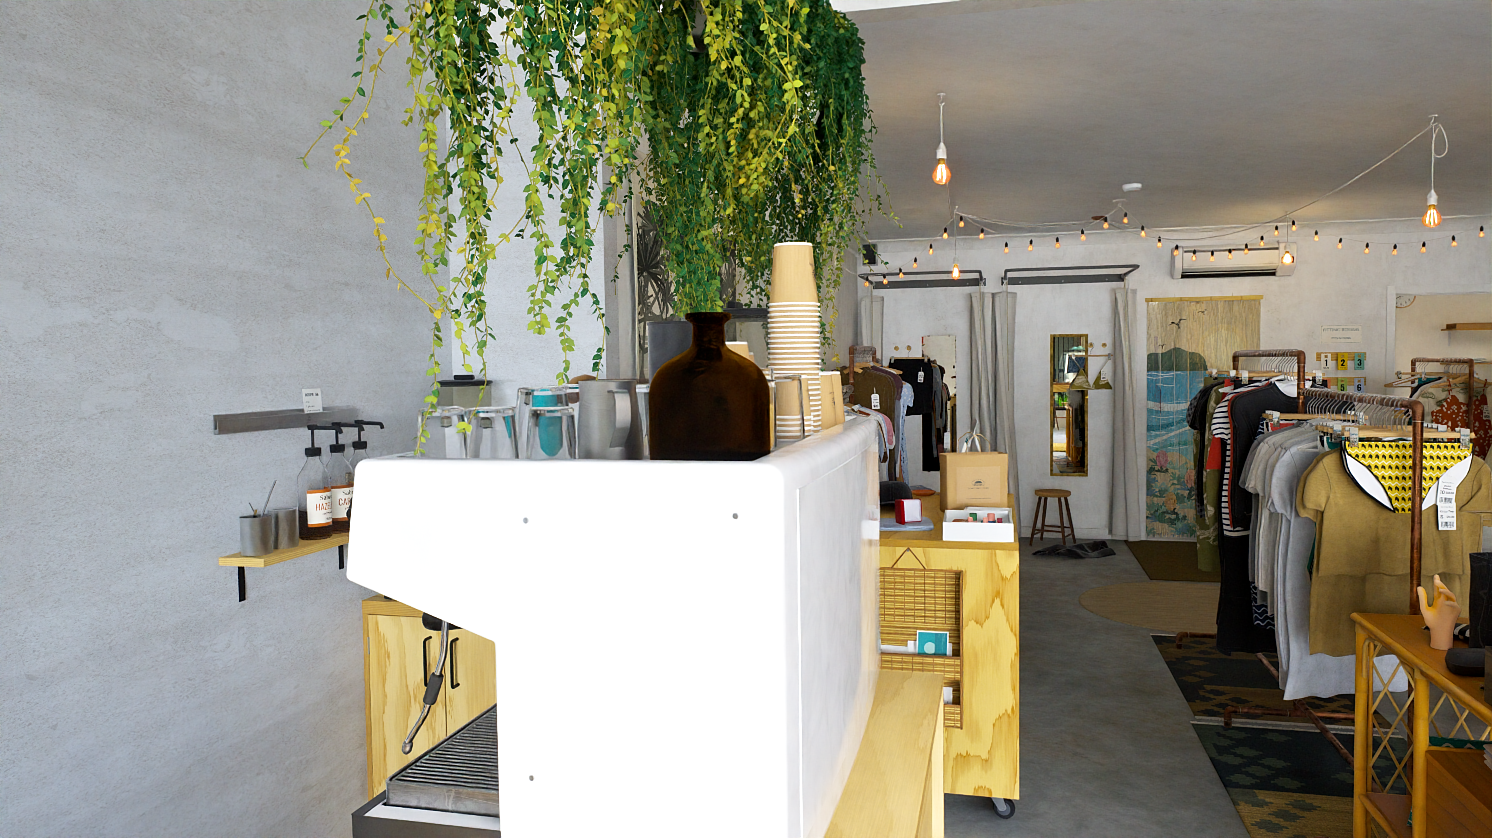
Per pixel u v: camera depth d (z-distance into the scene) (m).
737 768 0.985
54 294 1.958
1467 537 3.079
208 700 2.337
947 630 3.386
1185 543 8.337
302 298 2.655
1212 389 4.846
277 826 2.559
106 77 2.073
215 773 2.357
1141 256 8.457
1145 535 8.551
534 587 1.028
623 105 1.041
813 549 1.081
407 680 2.876
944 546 3.382
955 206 6.958
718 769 0.990
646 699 1.005
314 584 2.699
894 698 1.858
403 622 2.870
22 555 1.893
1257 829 3.331
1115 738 4.147
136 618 2.142
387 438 3.023
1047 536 8.735
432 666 2.854
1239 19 3.130
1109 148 5.067
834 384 1.675
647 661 1.002
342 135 2.819
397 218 3.076
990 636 3.359
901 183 6.007
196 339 2.304
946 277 8.852
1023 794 3.629
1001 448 8.525
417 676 2.867
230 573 2.405
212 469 2.350
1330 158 5.408
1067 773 3.806
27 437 1.903
